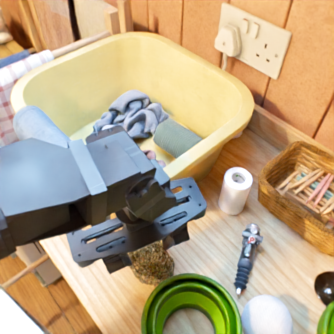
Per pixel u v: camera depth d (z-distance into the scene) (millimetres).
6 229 193
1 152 221
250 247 489
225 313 392
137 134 623
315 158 571
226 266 495
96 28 799
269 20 555
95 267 491
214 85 580
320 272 491
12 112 612
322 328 381
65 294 1329
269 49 572
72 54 599
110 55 644
